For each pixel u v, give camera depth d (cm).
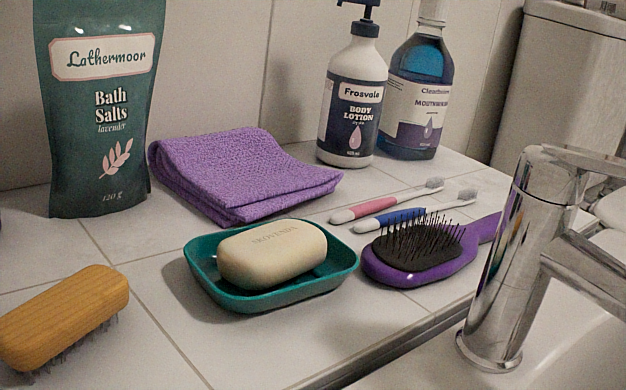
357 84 59.4
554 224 29.4
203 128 60.8
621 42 88.4
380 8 70.8
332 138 62.8
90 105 41.0
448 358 35.0
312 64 67.3
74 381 28.4
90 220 45.1
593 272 28.1
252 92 63.2
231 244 37.7
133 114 44.3
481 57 91.9
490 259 33.0
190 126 59.5
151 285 38.1
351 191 58.5
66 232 42.7
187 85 57.0
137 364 30.7
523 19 92.0
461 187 64.2
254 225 43.6
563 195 28.6
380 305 39.8
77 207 44.6
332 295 40.2
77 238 42.2
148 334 33.3
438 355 35.2
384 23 72.5
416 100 65.9
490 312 33.1
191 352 32.4
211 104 60.1
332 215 50.8
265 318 36.6
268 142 60.4
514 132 97.7
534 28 89.7
